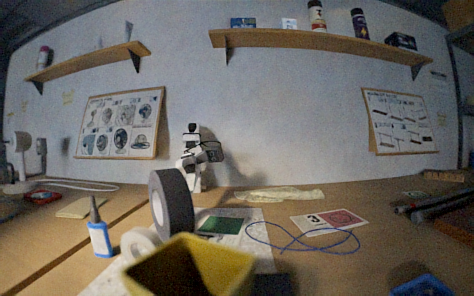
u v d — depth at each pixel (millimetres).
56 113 791
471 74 701
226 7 744
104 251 243
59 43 772
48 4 1155
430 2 1160
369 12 721
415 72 697
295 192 568
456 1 497
